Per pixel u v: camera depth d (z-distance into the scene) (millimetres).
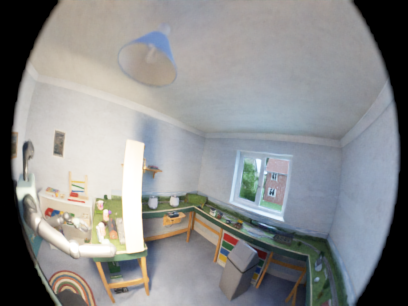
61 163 758
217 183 2722
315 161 1345
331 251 604
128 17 333
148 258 1550
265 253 1312
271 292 1029
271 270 1469
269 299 904
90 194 1202
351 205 487
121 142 1640
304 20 205
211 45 594
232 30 455
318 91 560
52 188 535
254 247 1464
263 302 882
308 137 1424
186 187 2836
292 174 1628
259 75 742
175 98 1435
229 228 1790
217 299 1048
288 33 329
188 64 803
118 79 983
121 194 1643
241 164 2556
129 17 336
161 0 291
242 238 1598
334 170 1052
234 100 1222
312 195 1307
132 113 1739
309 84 564
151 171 2125
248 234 1554
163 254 1793
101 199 1319
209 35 520
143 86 1174
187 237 2386
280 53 478
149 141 2052
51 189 503
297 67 501
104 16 239
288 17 248
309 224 1237
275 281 1242
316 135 1255
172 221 1963
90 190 1207
